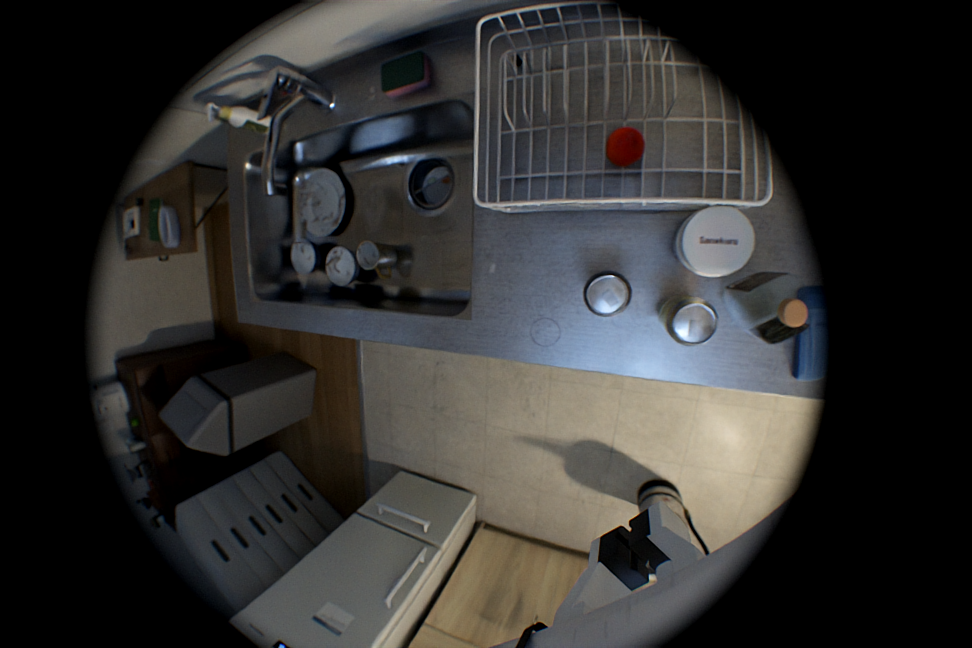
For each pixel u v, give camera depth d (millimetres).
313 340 2105
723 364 489
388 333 765
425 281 911
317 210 1025
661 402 1298
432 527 1504
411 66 580
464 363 1659
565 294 578
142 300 2017
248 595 1618
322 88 665
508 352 646
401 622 1103
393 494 1729
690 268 423
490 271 629
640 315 532
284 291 1045
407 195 886
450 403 1743
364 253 907
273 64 626
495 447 1677
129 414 1885
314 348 2115
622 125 485
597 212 530
